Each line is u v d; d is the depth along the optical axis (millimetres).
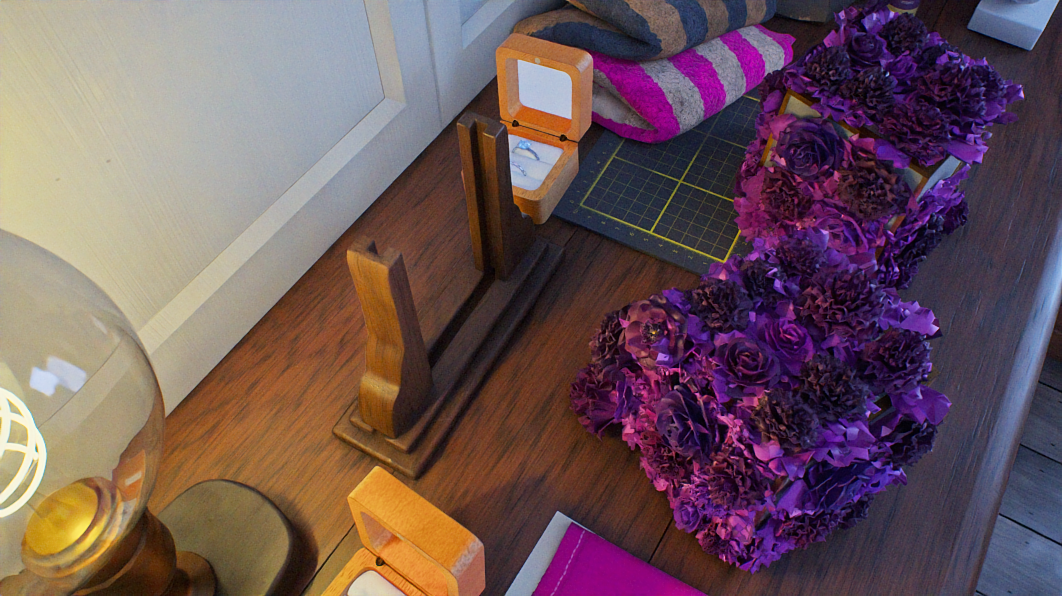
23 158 314
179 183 390
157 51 346
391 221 526
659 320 335
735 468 313
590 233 518
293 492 420
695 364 331
